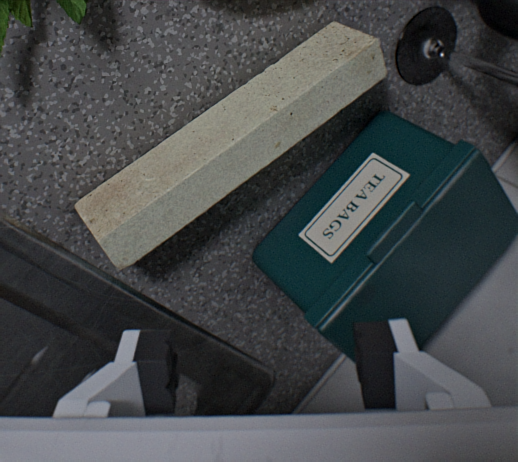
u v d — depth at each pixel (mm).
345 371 540
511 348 470
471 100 520
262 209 457
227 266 459
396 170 433
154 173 381
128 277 425
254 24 407
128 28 370
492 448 125
